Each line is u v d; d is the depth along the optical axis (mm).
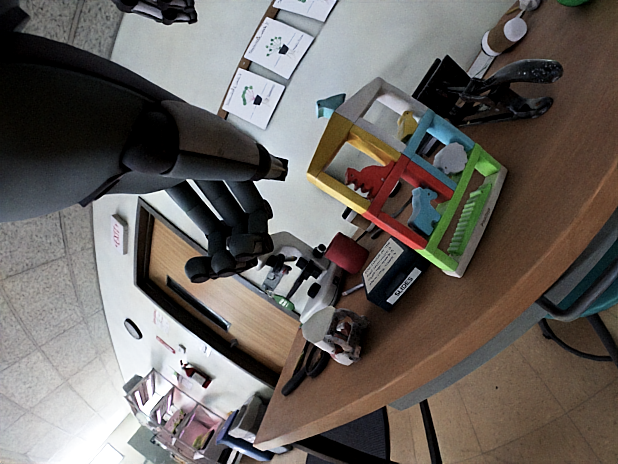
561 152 105
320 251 605
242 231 126
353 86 681
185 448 2048
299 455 1144
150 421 1523
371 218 168
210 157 62
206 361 1599
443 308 157
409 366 150
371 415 913
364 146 172
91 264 1571
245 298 1326
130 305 1672
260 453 1396
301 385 328
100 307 1911
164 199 1078
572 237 84
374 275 260
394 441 682
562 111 113
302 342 517
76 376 1784
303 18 619
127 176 60
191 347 1581
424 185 167
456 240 168
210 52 738
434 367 139
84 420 2156
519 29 218
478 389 547
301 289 1046
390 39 587
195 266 87
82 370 1881
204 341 1461
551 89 133
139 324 1760
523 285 102
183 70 792
